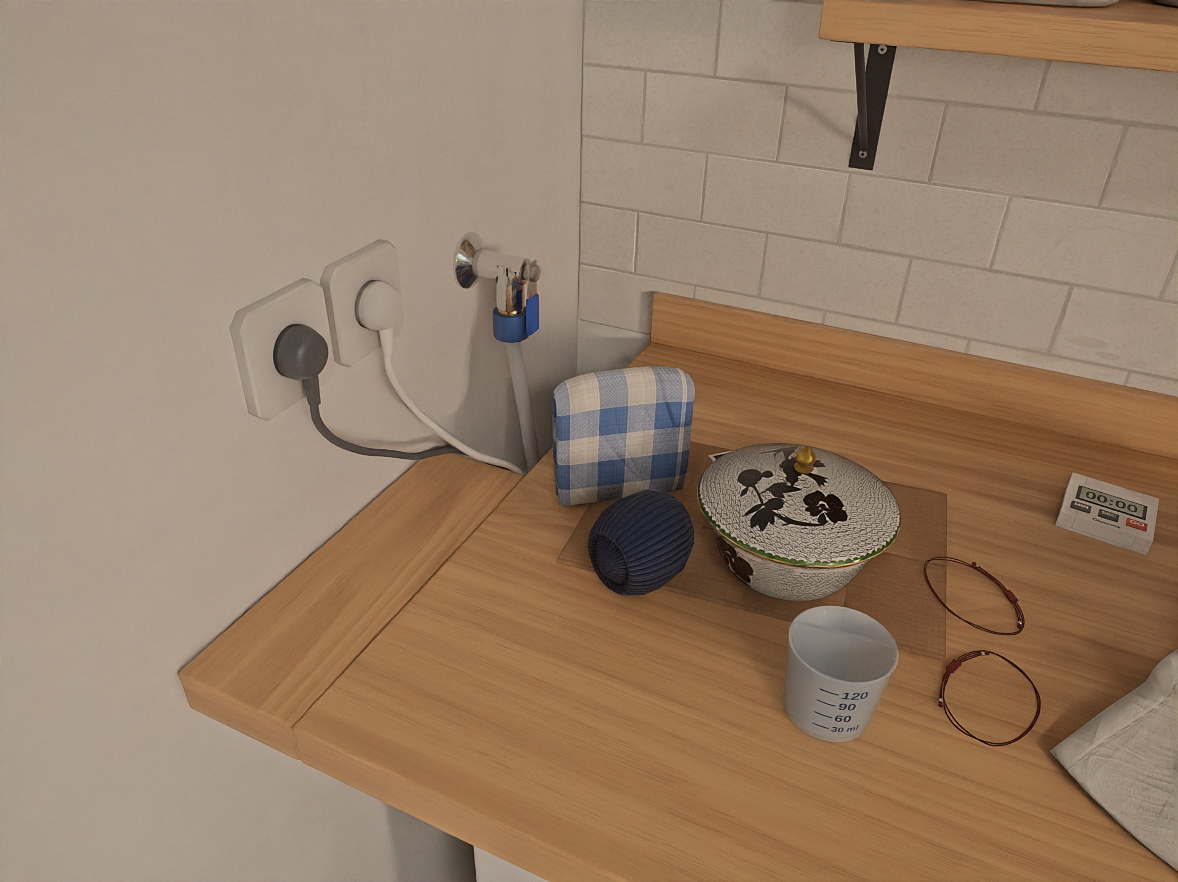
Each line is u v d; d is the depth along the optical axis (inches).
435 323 30.88
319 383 25.17
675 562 24.82
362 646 24.10
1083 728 21.37
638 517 24.34
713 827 19.58
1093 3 22.10
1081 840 19.37
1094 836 19.45
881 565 27.06
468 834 20.43
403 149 26.67
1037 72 29.13
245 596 25.18
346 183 24.68
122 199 18.29
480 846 20.47
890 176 32.91
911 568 26.96
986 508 29.96
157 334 20.02
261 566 25.51
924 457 32.62
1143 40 20.02
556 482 29.59
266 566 25.72
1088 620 25.36
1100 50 20.48
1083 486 30.08
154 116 18.48
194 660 23.52
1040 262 32.04
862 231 34.36
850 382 37.11
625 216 38.57
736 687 23.06
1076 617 25.46
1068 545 28.30
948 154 31.61
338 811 33.26
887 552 27.60
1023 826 19.66
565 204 38.10
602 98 36.33
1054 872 18.72
